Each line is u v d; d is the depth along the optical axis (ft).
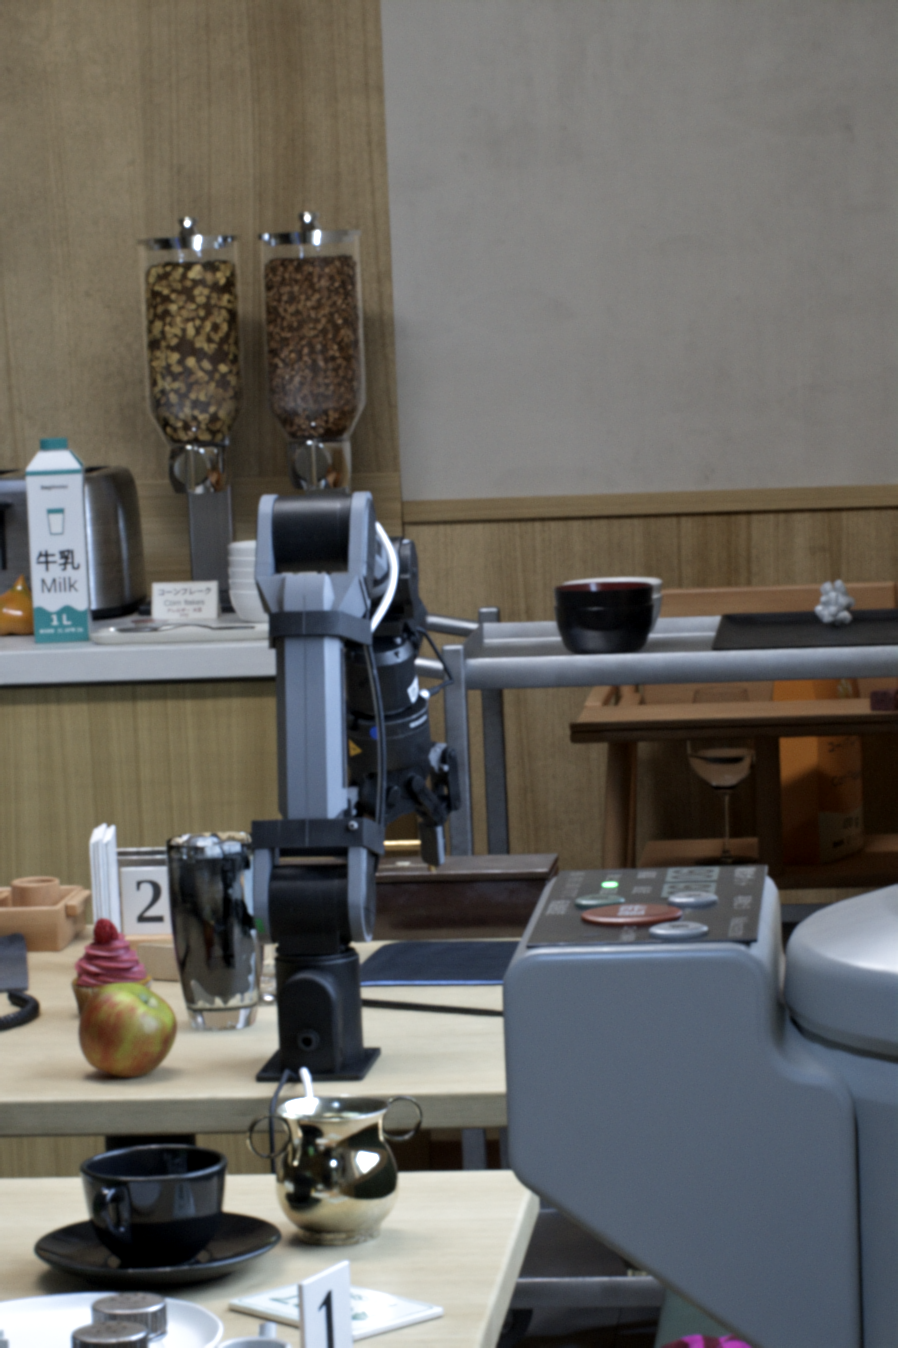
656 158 17.696
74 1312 7.489
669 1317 10.722
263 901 9.682
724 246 17.713
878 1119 3.686
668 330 17.780
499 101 17.732
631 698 17.251
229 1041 10.149
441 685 11.132
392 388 17.922
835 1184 3.689
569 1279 14.348
